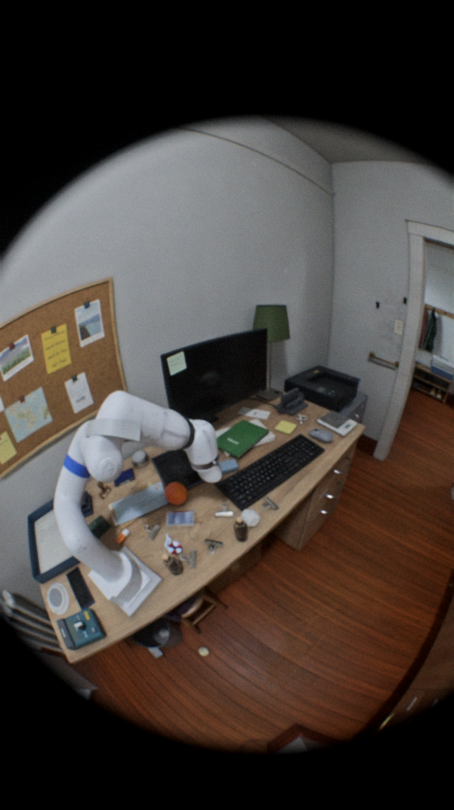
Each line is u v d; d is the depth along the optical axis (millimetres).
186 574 519
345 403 1494
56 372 503
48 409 520
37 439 504
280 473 832
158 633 772
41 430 513
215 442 537
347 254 1305
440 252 1929
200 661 674
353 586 1082
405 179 491
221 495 765
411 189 539
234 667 667
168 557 471
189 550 585
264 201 728
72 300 433
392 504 1583
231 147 345
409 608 859
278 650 771
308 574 1185
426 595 896
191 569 534
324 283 1469
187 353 713
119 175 207
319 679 585
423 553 1174
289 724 324
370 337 1591
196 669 623
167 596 451
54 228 194
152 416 373
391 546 1279
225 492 755
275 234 926
